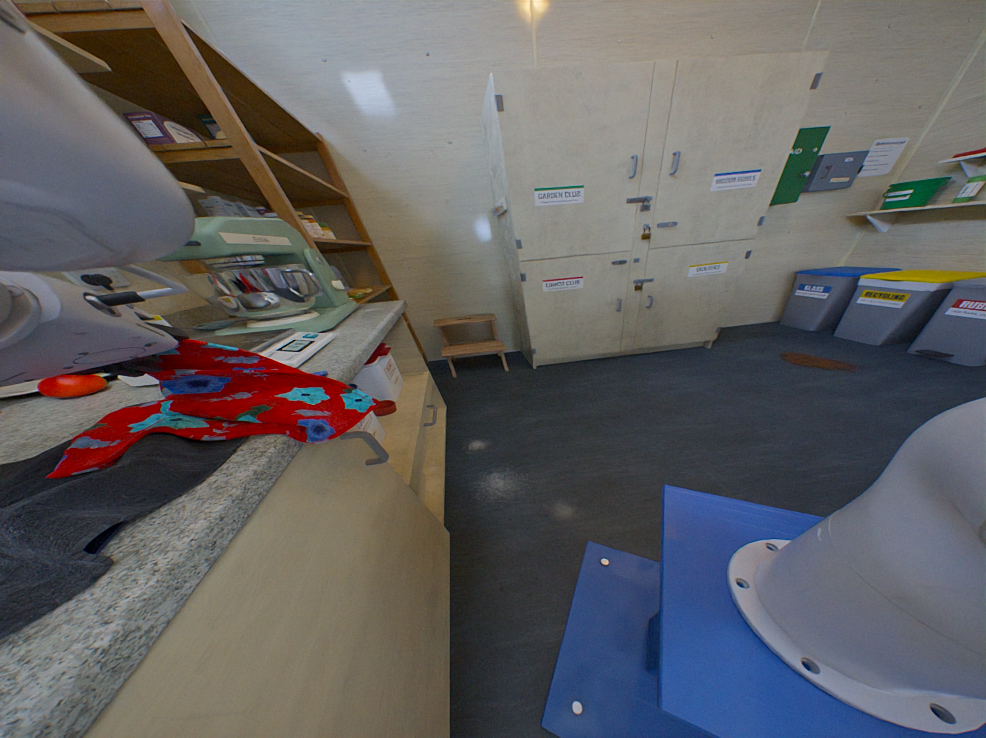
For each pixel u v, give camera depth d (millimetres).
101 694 129
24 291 132
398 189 1534
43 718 114
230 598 207
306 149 1353
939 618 123
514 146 1150
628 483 1001
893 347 1798
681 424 1277
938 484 119
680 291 1689
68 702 120
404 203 1579
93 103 61
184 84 843
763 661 201
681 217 1410
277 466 262
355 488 404
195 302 931
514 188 1246
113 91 844
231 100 944
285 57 1189
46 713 115
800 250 2053
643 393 1551
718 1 1227
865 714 176
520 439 1279
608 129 1149
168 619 158
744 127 1198
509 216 1365
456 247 1763
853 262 2098
